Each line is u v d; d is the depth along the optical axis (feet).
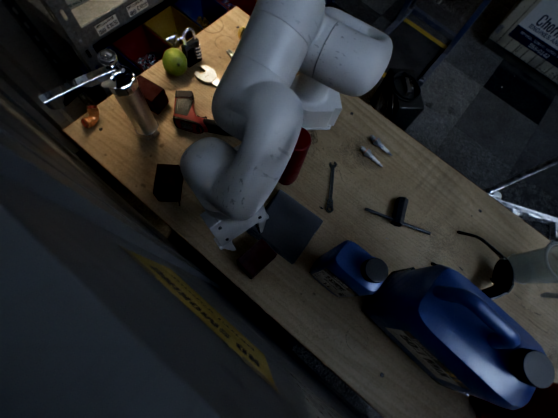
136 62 3.758
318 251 2.222
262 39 0.999
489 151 6.448
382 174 2.502
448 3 7.841
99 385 0.235
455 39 6.672
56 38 3.546
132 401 0.235
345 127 2.608
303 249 2.199
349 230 2.306
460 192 2.540
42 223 0.318
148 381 0.240
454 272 1.570
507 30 6.900
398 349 2.070
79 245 0.357
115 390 0.236
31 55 3.547
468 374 1.457
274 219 2.236
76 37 2.223
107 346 0.244
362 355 2.028
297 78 2.399
